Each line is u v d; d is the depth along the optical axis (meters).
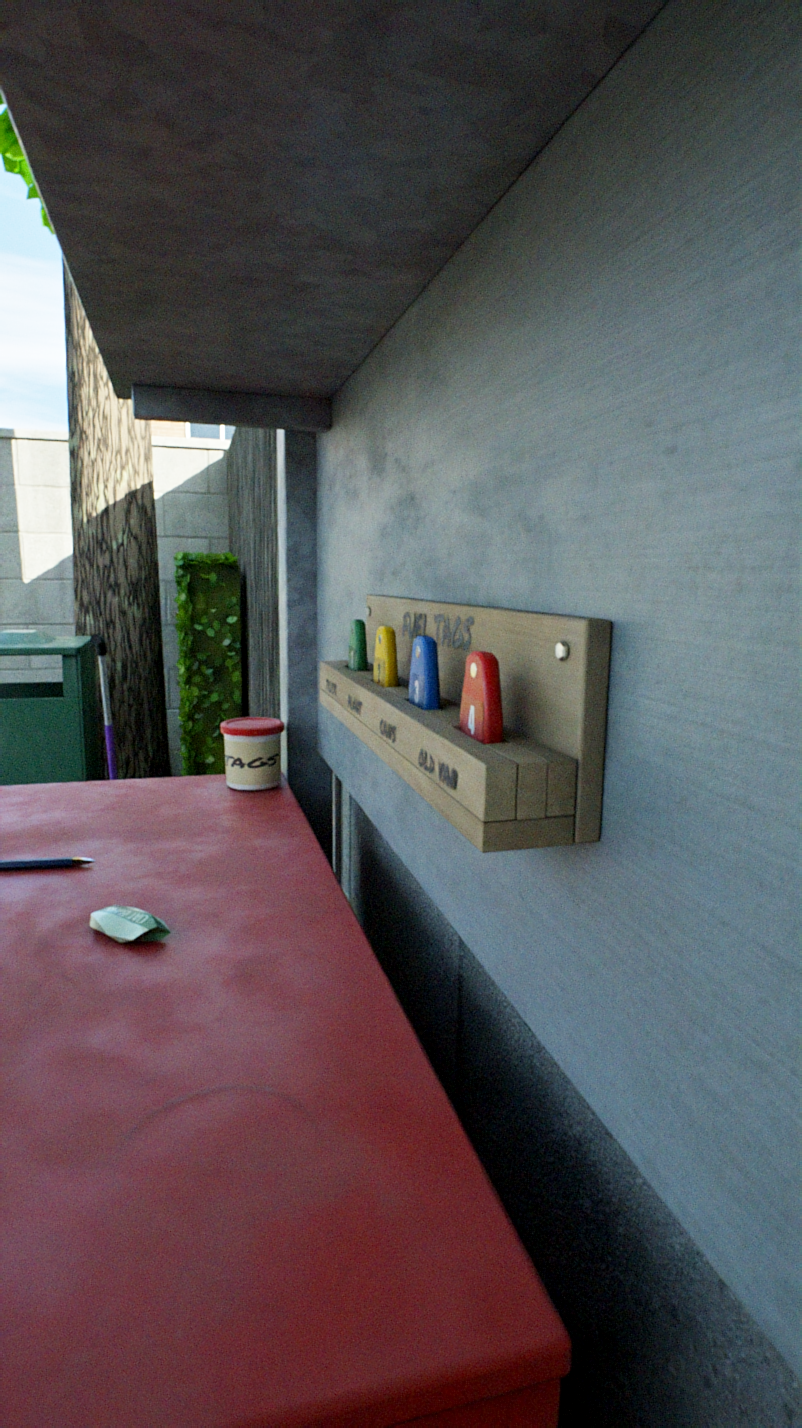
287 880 0.650
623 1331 0.411
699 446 0.242
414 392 0.531
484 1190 0.324
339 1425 0.241
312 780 0.979
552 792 0.298
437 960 0.705
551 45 0.270
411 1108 0.373
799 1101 0.210
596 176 0.296
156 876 0.655
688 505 0.249
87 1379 0.246
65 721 2.772
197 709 2.983
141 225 0.415
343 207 0.392
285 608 0.939
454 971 0.660
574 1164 0.459
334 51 0.275
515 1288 0.280
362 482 0.690
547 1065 0.491
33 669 3.996
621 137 0.279
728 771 0.234
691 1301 0.353
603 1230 0.428
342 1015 0.452
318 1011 0.455
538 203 0.343
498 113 0.310
